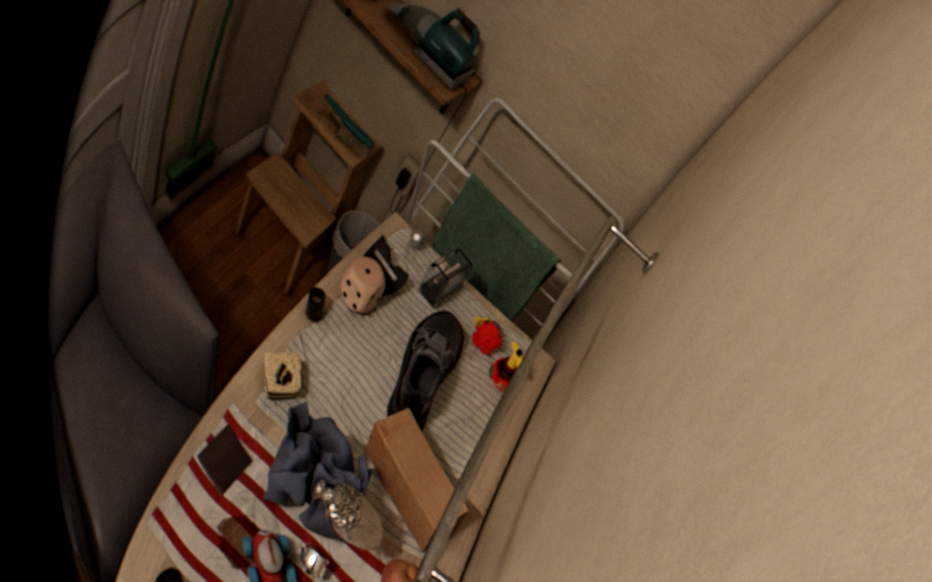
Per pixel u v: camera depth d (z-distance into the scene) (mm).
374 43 1559
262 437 682
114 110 535
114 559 389
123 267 537
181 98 898
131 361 608
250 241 1459
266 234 1542
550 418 1041
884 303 360
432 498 868
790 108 1046
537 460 909
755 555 301
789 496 311
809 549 272
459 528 967
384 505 852
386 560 798
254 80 1331
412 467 865
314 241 1579
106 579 329
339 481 715
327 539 716
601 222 1974
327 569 688
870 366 329
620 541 444
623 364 801
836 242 475
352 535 674
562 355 1452
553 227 1969
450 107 1722
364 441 879
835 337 380
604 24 1656
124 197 531
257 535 573
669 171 1904
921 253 363
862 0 1341
